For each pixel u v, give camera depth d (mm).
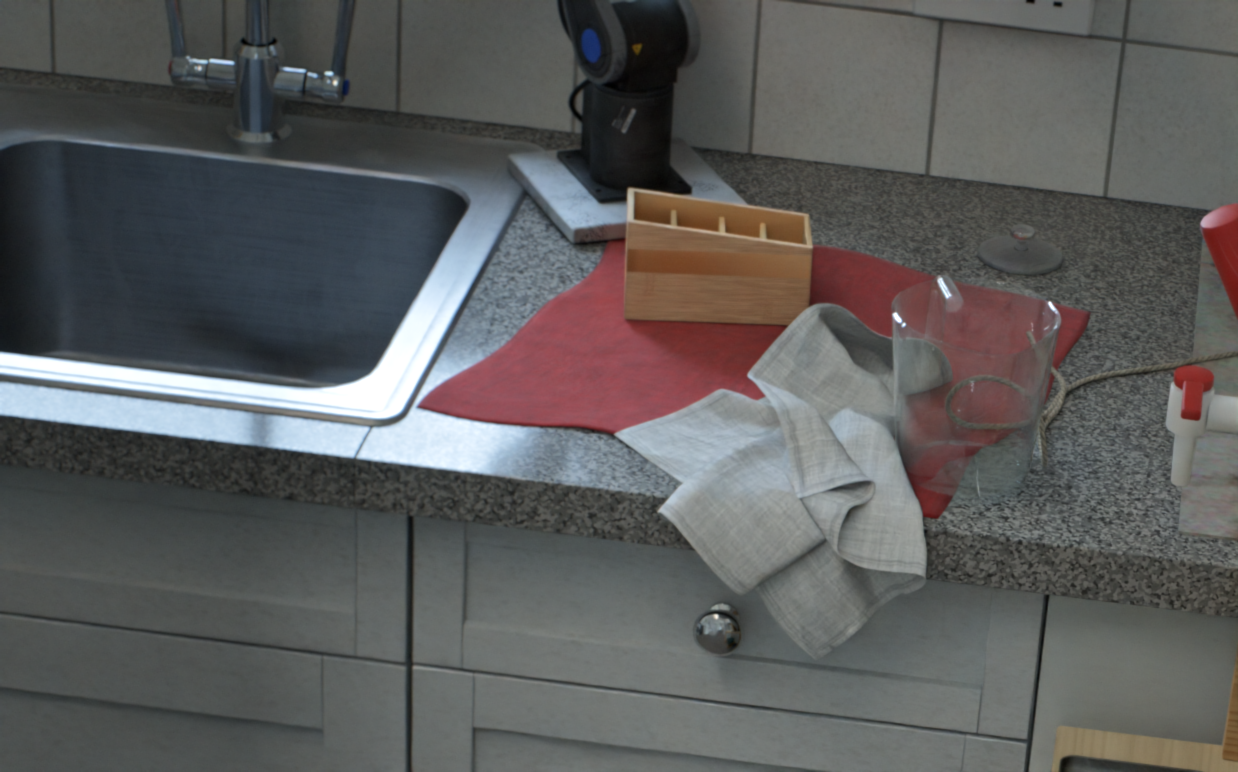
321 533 2397
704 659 2421
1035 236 2763
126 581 2420
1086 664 2411
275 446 2312
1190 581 2323
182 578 2421
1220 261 1623
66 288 2781
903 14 2779
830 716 2444
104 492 2381
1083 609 2389
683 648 2425
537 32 2803
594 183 2704
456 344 2478
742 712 2441
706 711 2443
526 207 2704
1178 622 2390
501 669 2435
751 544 2300
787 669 2422
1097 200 2843
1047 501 2367
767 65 2807
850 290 2632
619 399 2429
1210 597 2328
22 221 2741
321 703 2458
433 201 2733
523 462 2332
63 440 2316
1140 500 2384
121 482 2376
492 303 2544
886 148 2838
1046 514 2350
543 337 2501
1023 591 2380
